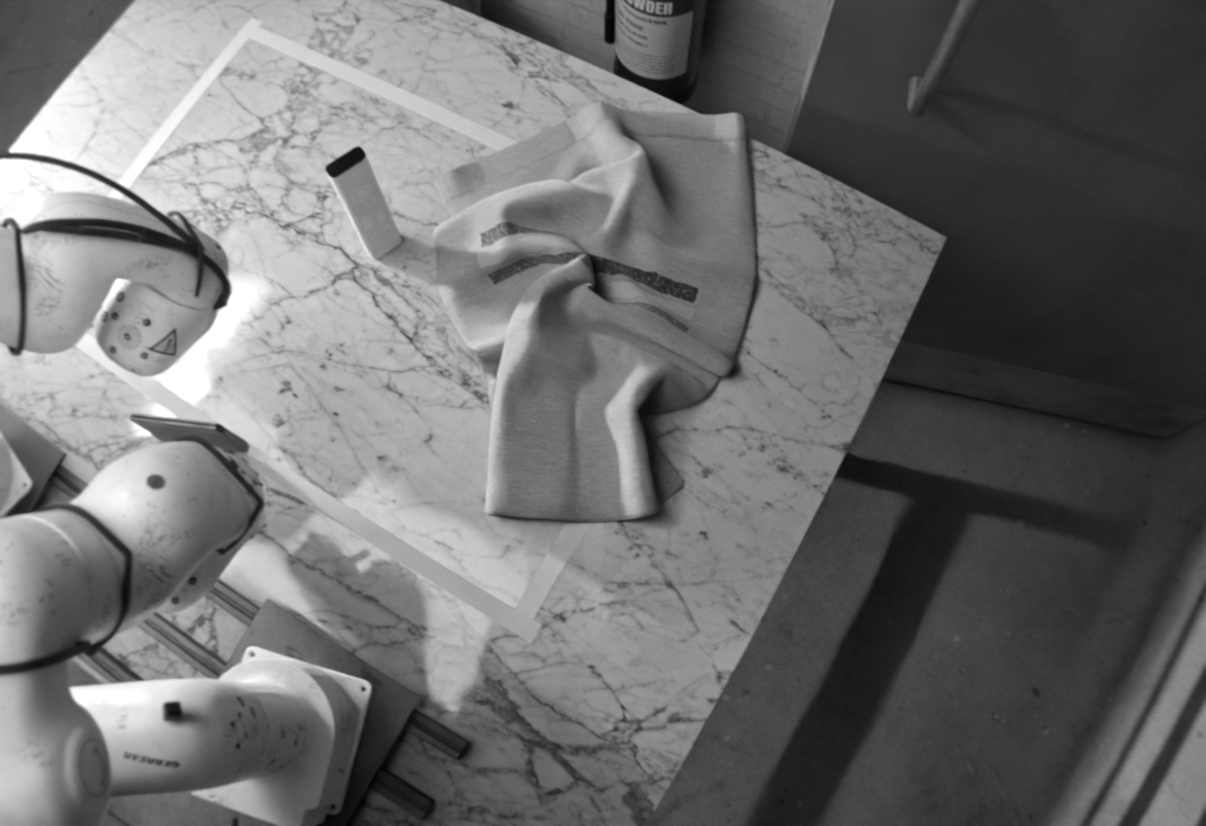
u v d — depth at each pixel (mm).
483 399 949
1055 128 1020
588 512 906
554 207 972
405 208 1016
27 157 573
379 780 819
